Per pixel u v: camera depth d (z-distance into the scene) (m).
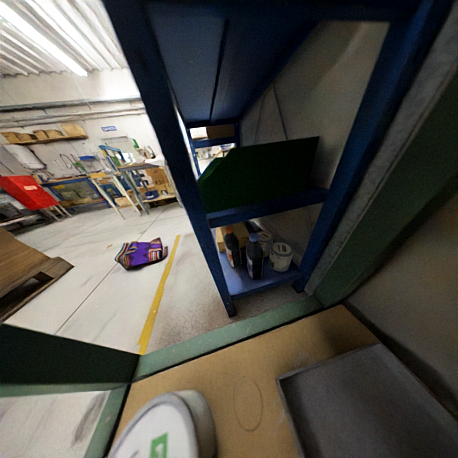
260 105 0.517
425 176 0.128
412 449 0.150
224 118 0.727
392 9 0.125
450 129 0.109
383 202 0.165
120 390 0.247
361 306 0.307
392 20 0.137
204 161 4.391
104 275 0.809
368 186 0.234
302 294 0.515
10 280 0.678
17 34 2.132
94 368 0.202
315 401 0.191
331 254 0.354
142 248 0.867
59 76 3.001
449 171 0.114
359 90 0.215
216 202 0.263
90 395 0.349
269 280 0.438
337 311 0.296
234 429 0.183
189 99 0.470
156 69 0.103
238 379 0.225
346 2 0.114
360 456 0.152
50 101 3.175
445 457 0.144
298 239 0.493
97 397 0.344
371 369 0.210
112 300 0.627
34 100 3.105
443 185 0.119
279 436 0.173
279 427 0.179
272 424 0.182
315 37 0.260
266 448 0.167
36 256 0.797
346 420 0.174
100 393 0.350
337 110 0.255
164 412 0.152
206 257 0.253
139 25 0.090
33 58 2.590
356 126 0.203
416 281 0.205
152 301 0.590
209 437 0.159
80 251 1.170
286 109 0.387
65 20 2.062
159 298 0.598
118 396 0.240
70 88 3.140
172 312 0.529
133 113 3.611
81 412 0.324
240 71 0.367
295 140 0.236
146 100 0.111
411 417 0.168
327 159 0.301
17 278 0.699
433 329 0.198
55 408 0.336
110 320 0.536
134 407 0.214
